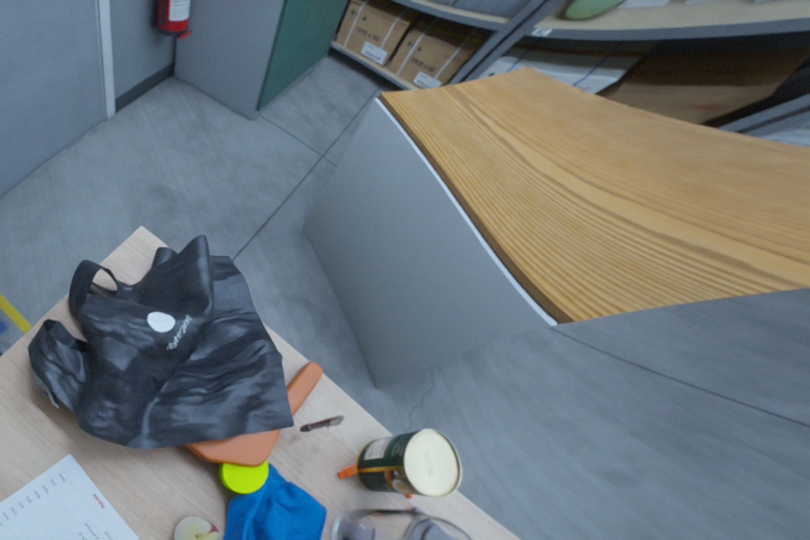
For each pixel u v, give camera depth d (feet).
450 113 3.181
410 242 3.472
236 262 5.398
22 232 5.708
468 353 4.661
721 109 4.999
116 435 1.486
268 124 6.512
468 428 4.233
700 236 2.497
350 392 4.579
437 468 1.235
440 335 3.283
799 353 4.632
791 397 4.424
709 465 4.103
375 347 4.455
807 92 5.492
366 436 1.676
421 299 3.481
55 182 6.066
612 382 4.445
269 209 5.749
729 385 4.460
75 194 5.954
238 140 6.345
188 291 1.732
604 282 2.363
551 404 4.325
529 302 2.385
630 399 4.362
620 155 2.857
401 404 4.450
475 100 3.263
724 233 2.501
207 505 1.602
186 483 1.649
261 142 6.324
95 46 5.183
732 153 2.790
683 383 4.456
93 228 5.691
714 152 2.806
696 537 3.840
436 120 3.133
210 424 1.537
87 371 1.640
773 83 4.953
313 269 5.318
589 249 2.482
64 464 1.698
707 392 4.419
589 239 2.519
